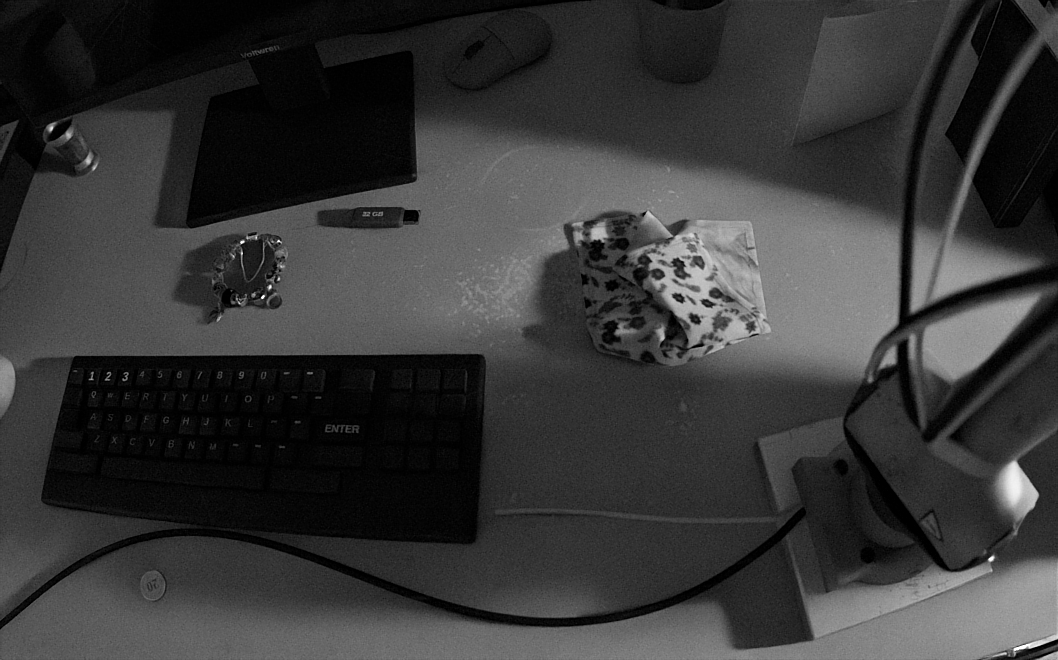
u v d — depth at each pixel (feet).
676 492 1.606
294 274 1.964
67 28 1.598
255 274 1.970
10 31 1.539
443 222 1.991
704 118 2.082
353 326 1.872
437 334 1.839
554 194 1.999
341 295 1.918
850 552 1.362
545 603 1.523
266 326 1.898
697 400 1.699
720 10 1.885
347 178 2.048
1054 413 0.742
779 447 1.569
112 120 2.382
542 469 1.660
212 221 2.059
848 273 1.810
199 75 2.421
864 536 1.381
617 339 1.719
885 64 1.798
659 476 1.627
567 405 1.724
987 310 1.722
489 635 1.502
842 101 1.888
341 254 1.977
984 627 1.369
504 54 2.140
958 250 1.811
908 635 1.393
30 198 2.262
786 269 1.832
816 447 1.560
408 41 2.357
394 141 2.094
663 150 2.038
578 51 2.255
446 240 1.963
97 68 1.749
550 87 2.189
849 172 1.956
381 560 1.596
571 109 2.138
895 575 1.371
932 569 1.400
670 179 1.990
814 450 1.557
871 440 1.193
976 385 0.766
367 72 2.248
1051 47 1.377
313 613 1.550
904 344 0.907
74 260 2.091
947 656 1.355
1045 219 1.832
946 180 1.918
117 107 2.413
